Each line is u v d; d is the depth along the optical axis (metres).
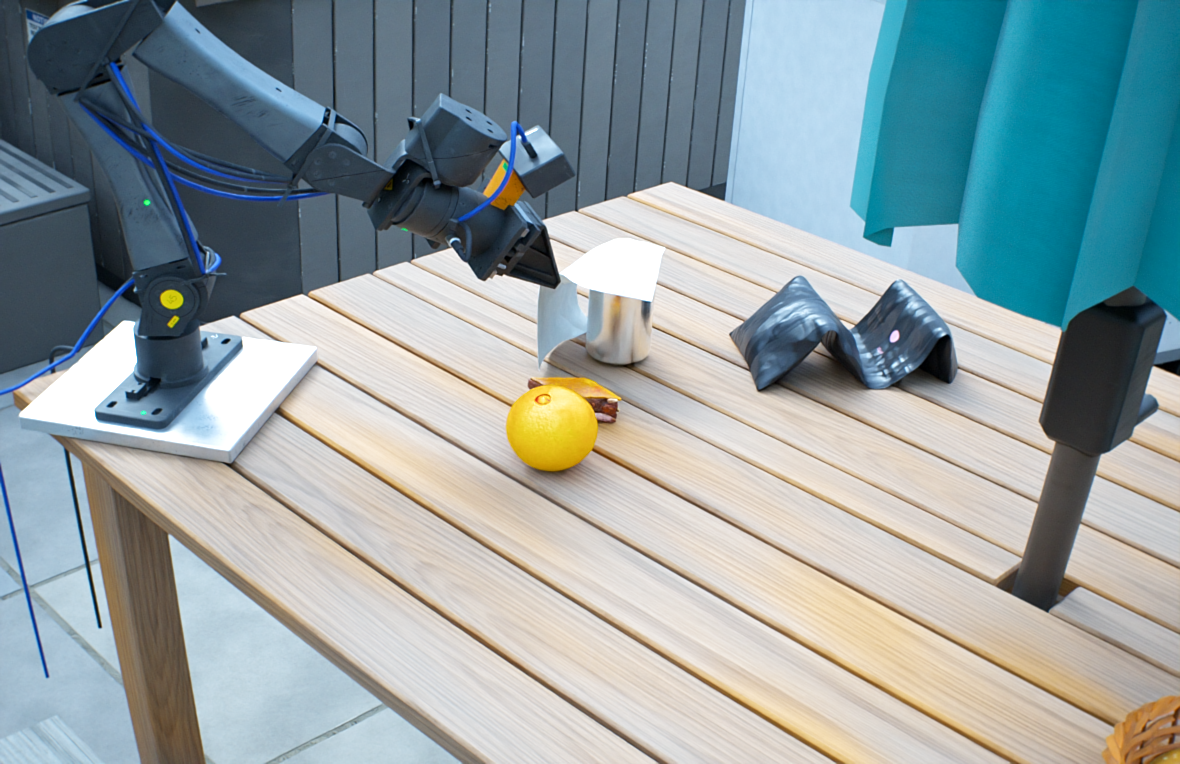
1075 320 1.054
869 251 2.597
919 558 1.227
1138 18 0.759
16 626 2.164
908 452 1.385
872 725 1.034
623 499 1.289
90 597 2.244
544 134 1.344
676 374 1.503
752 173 2.913
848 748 1.012
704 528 1.254
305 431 1.379
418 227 1.315
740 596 1.169
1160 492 1.338
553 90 3.256
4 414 2.732
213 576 2.317
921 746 1.015
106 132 1.223
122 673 1.609
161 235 1.288
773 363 1.478
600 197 3.527
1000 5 0.868
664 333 1.587
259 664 2.129
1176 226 0.834
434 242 1.348
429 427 1.390
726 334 1.592
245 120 1.238
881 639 1.126
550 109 3.282
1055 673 1.093
